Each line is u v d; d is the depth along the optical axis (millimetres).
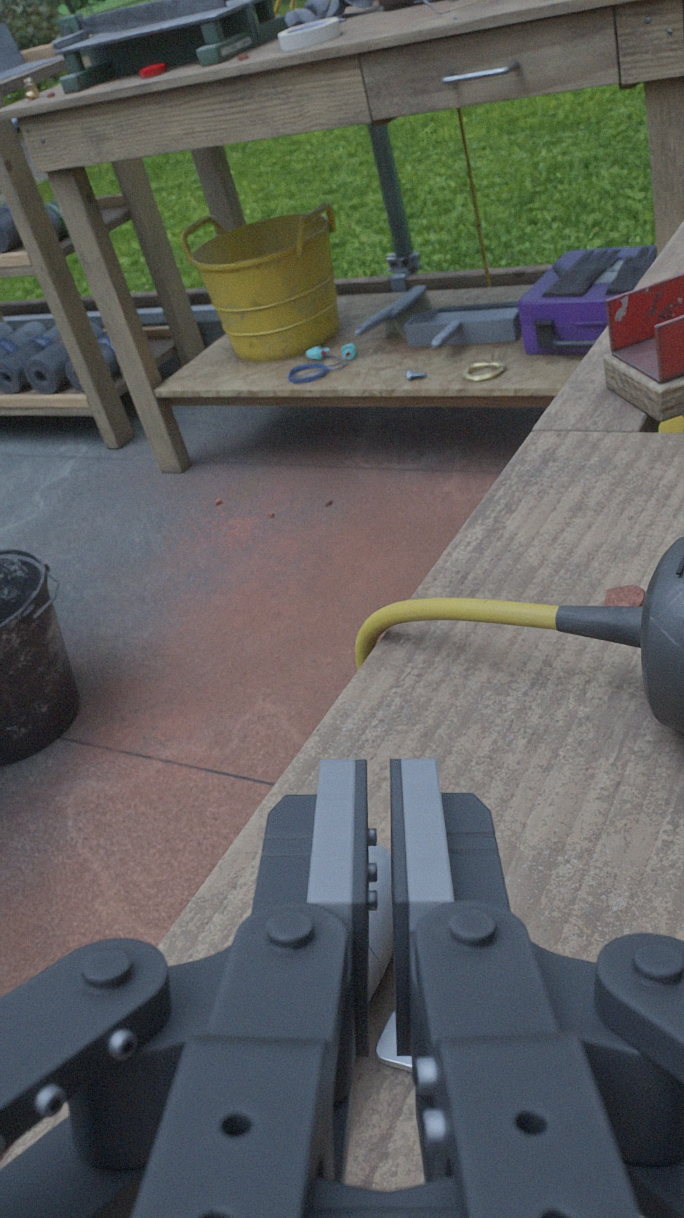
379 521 2181
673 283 586
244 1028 101
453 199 13296
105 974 107
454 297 2501
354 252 12499
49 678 1775
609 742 382
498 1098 86
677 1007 103
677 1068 100
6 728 1751
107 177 20089
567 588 463
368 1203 85
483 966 109
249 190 16309
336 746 415
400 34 1689
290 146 18377
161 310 3199
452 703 419
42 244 2523
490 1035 100
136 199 2777
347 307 2621
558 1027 101
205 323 3044
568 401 610
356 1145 283
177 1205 77
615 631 376
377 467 2383
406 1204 85
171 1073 107
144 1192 79
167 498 2501
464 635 453
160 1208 77
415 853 130
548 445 573
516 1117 85
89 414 2783
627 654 419
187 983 115
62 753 1796
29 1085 95
